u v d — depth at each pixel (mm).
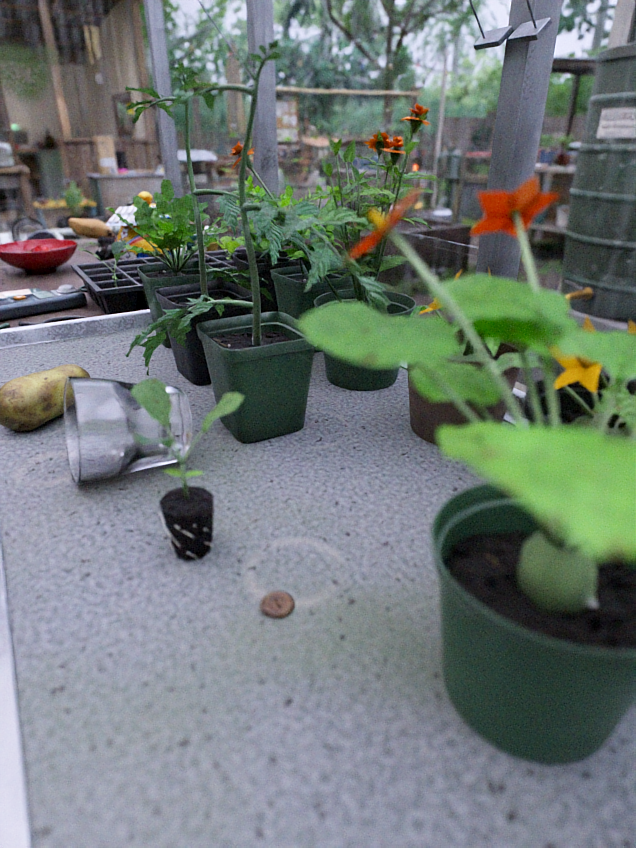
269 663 291
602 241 1973
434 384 243
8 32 7827
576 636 225
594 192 1951
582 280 2092
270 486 438
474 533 286
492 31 576
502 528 291
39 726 259
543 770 241
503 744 245
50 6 6601
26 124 8949
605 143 1881
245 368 455
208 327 514
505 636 206
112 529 390
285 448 492
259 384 470
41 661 292
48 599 331
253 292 472
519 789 234
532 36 526
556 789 234
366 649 299
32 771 241
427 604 327
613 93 1826
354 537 382
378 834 219
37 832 220
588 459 140
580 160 2028
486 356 212
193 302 513
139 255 1131
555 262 5108
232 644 302
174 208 671
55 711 266
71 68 8947
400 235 4024
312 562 360
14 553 368
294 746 251
